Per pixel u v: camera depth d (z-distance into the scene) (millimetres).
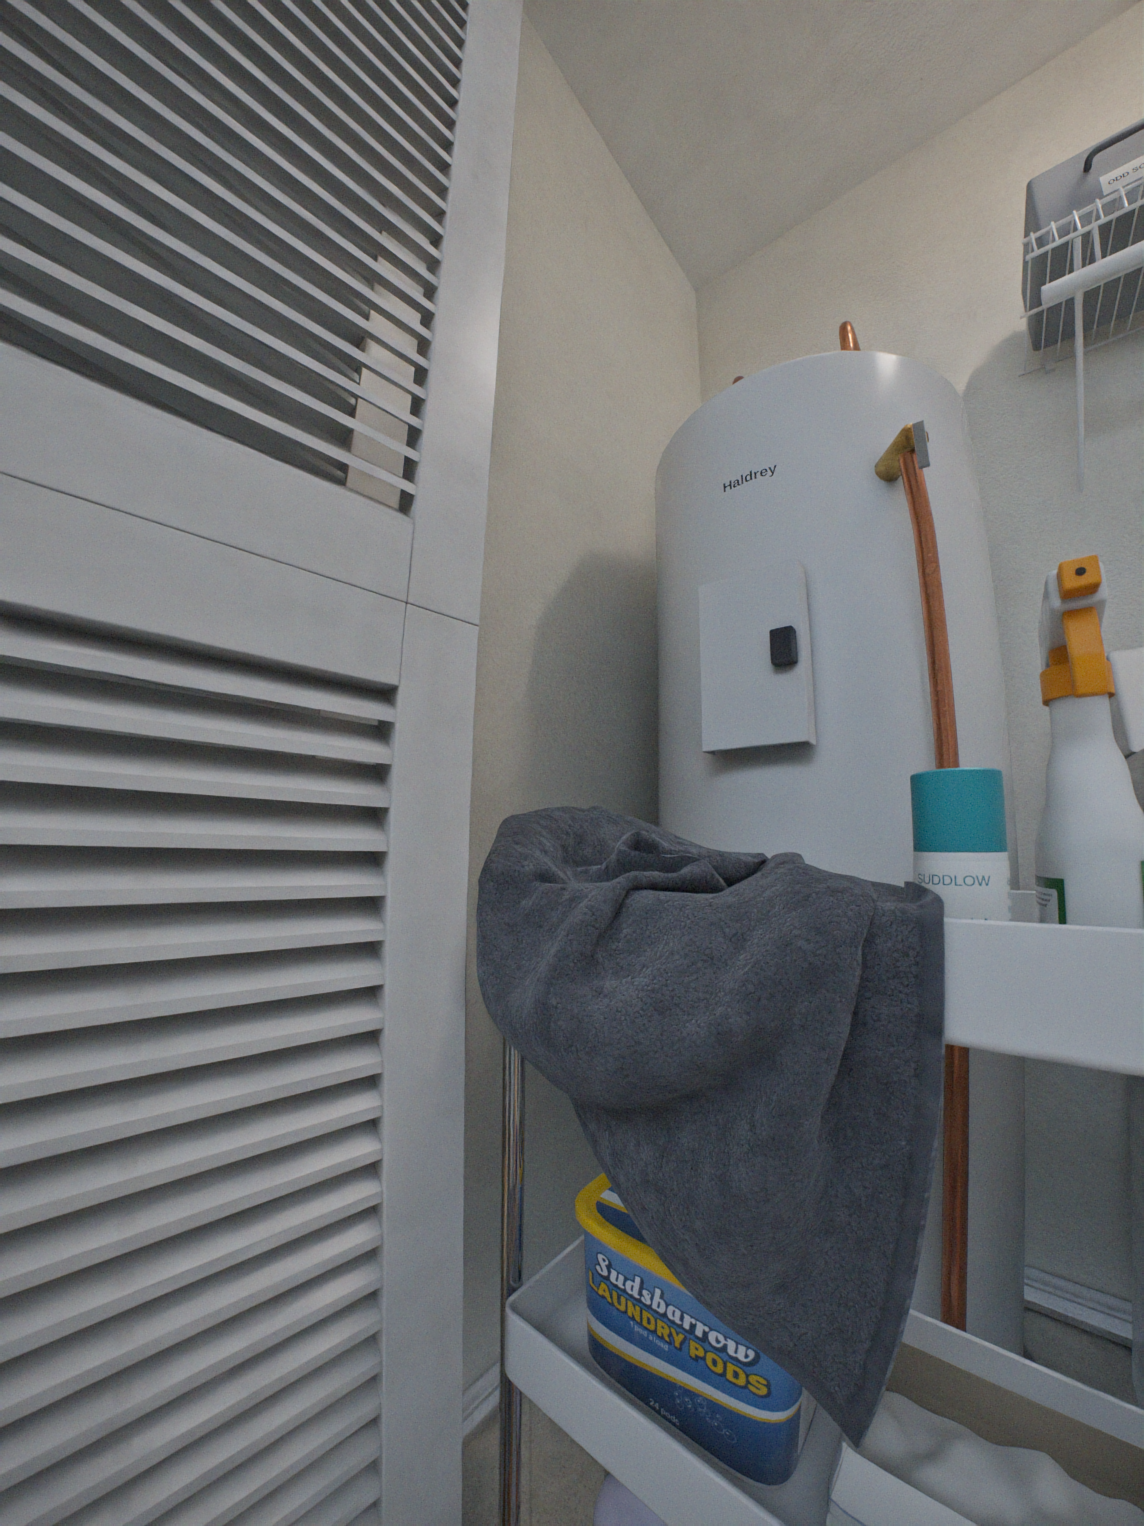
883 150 1063
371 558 305
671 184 1154
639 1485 262
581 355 942
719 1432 279
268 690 263
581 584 895
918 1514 217
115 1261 204
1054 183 683
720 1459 277
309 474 289
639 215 1183
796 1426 272
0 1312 176
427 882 318
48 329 263
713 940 257
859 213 1128
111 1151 208
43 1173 190
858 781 549
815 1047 217
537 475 822
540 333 850
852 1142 232
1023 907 325
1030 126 912
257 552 260
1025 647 877
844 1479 237
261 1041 247
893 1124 215
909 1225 202
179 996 225
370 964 296
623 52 926
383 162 334
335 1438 247
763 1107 230
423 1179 296
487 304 381
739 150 1081
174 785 231
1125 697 635
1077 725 257
